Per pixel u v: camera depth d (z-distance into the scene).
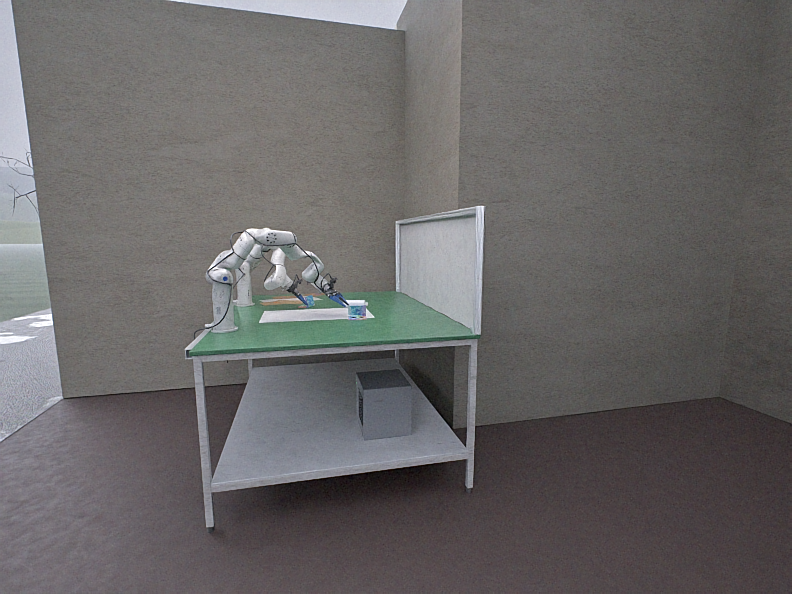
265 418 2.451
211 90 3.291
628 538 1.798
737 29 2.905
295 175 3.542
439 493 2.114
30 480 2.227
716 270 3.180
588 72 2.671
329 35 3.446
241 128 3.385
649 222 2.961
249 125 3.396
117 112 3.157
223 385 3.664
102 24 3.054
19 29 2.939
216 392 3.498
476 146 2.558
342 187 3.654
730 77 2.950
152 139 3.241
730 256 3.194
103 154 3.175
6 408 3.157
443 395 2.973
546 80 2.608
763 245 3.020
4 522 1.898
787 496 2.090
